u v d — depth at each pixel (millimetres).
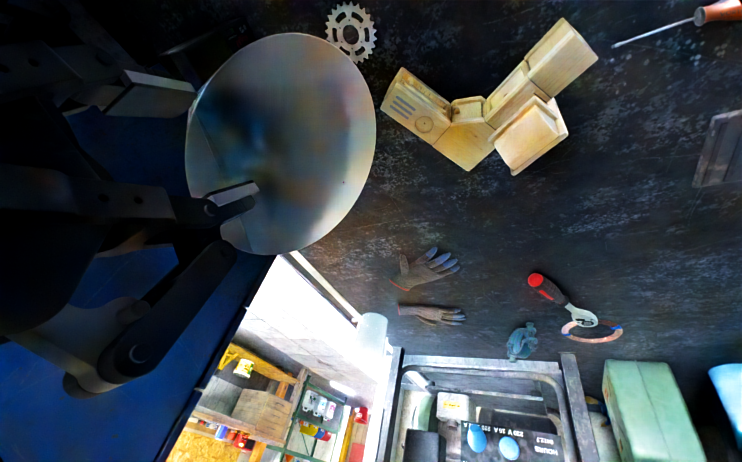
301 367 4199
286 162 250
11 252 67
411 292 873
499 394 1094
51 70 86
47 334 71
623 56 352
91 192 81
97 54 105
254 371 4138
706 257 546
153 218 94
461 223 616
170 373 433
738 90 352
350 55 413
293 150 249
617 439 940
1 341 70
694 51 335
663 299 657
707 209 475
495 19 351
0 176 64
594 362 954
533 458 881
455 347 1108
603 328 795
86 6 448
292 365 4210
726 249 524
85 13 411
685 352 795
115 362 74
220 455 3545
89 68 102
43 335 71
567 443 846
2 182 64
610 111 399
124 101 122
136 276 414
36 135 81
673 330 734
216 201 129
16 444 300
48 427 324
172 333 89
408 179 560
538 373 990
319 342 3142
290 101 227
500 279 732
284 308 2644
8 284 65
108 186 86
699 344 754
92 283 373
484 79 402
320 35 406
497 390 1225
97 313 81
